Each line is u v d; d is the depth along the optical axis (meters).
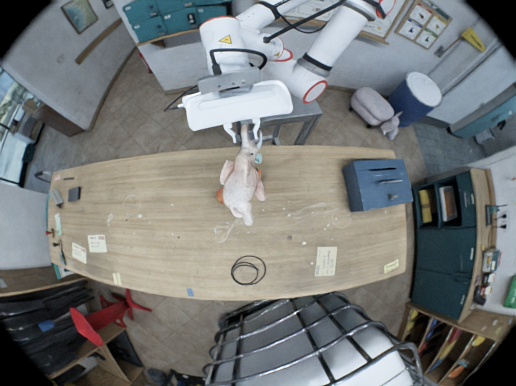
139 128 1.679
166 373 1.079
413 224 1.522
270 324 0.860
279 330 0.794
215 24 0.199
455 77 0.741
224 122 0.318
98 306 1.247
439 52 0.687
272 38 0.256
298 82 0.474
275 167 0.646
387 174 0.555
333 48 0.348
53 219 0.574
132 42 1.870
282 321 0.880
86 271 0.536
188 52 1.193
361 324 0.498
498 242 0.497
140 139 1.651
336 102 1.783
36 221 0.820
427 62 0.938
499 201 0.551
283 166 0.647
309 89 0.466
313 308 0.860
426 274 1.149
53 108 0.953
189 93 0.294
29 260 0.598
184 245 0.586
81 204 0.599
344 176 0.636
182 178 0.632
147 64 1.337
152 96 1.773
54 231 0.561
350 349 0.408
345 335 0.481
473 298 0.493
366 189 0.542
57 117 1.152
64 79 0.891
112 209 0.602
